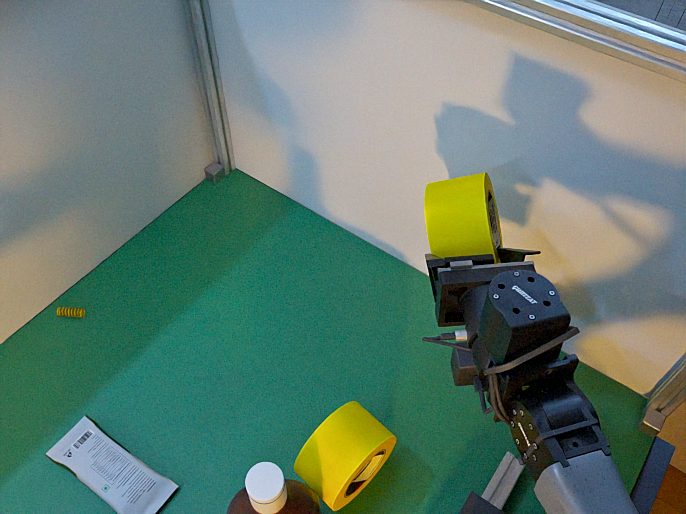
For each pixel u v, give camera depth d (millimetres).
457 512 853
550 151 773
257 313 1049
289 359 996
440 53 778
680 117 647
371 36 827
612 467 488
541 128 759
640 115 672
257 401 950
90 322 1033
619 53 611
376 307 1060
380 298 1072
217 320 1039
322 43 890
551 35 674
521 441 547
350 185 1070
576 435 514
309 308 1057
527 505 860
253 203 1206
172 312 1048
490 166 849
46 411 935
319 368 987
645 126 677
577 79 689
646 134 682
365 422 811
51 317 1038
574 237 841
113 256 1120
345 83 915
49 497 857
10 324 1002
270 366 987
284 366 988
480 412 944
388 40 814
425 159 917
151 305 1056
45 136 886
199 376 975
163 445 905
